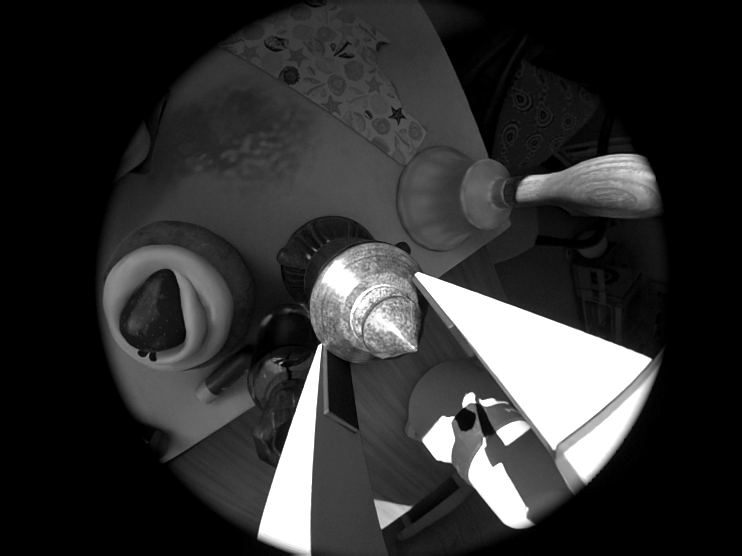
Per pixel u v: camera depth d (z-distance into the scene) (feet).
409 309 0.243
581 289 5.815
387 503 1.474
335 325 0.280
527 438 0.884
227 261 0.365
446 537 4.150
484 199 0.474
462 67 1.722
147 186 0.422
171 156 0.428
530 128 1.821
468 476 0.957
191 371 0.520
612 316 5.427
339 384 0.277
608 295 5.282
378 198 0.597
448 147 0.614
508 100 1.652
